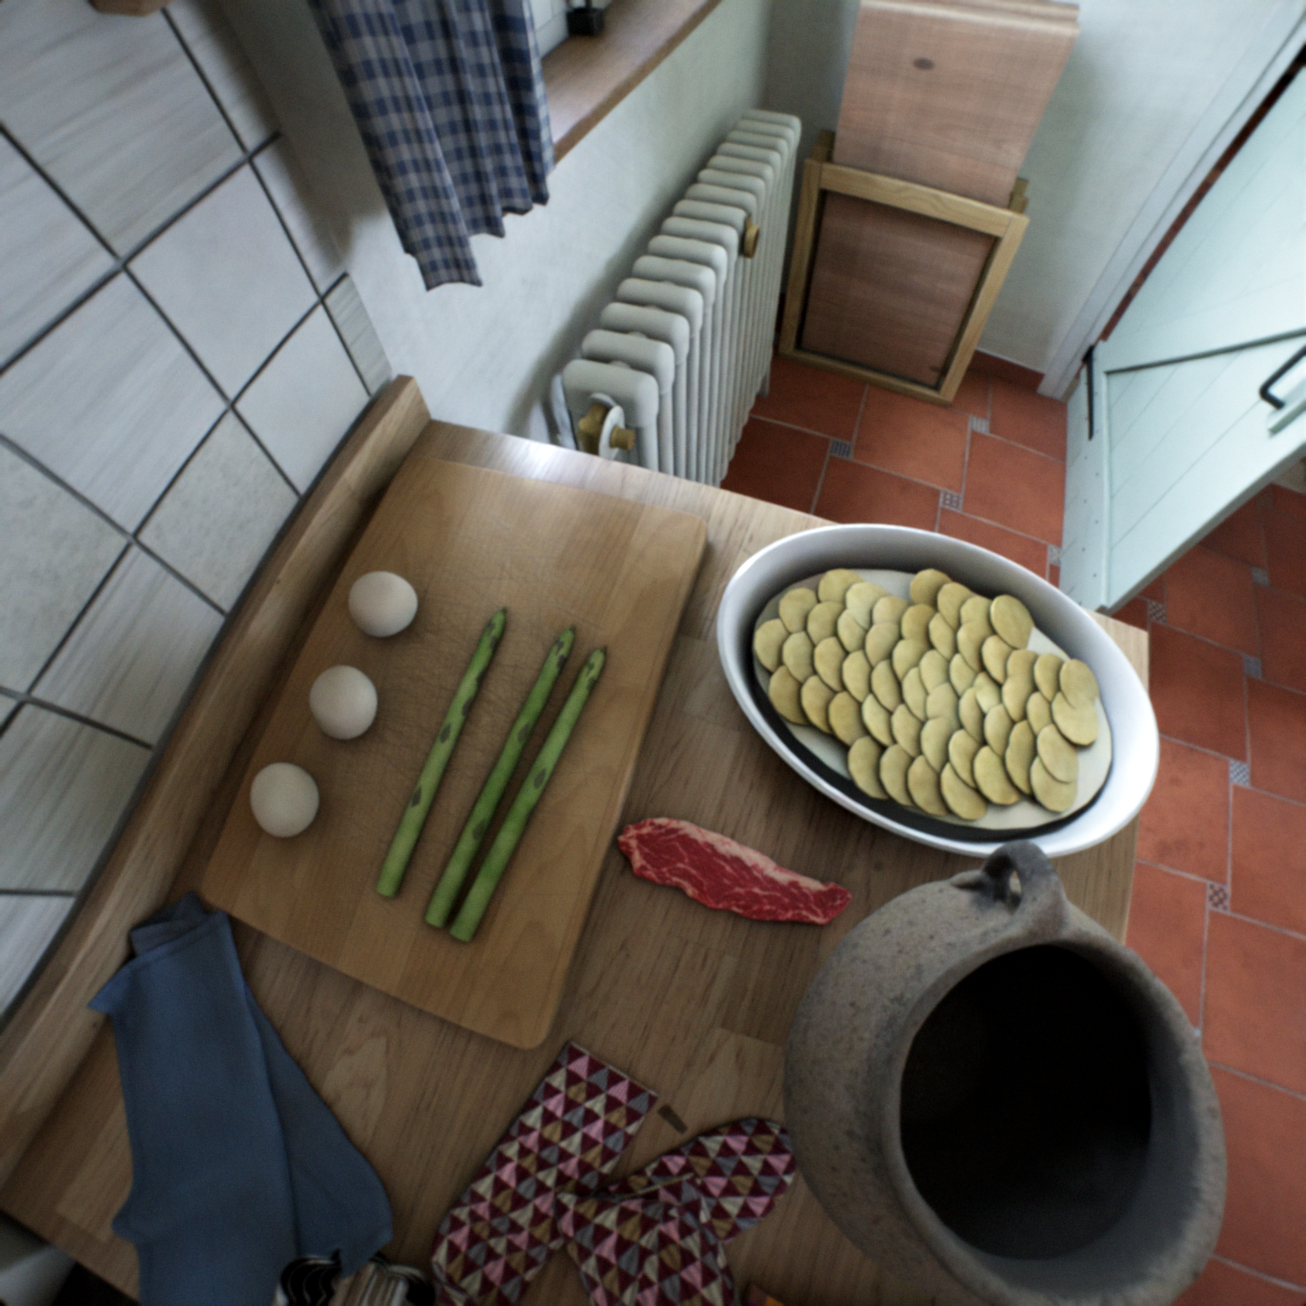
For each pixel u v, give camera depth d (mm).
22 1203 303
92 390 262
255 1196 300
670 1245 285
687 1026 347
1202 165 1087
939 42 957
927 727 369
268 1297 282
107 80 227
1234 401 862
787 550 411
